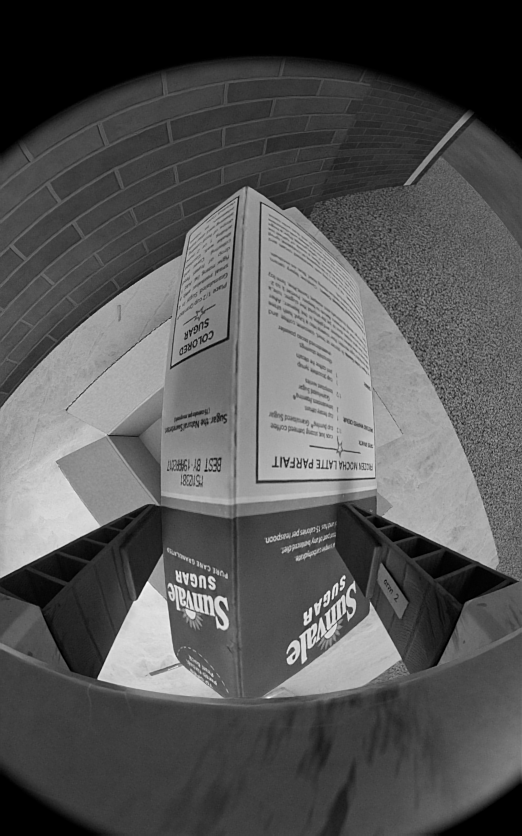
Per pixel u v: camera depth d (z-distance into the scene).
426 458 0.676
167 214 0.459
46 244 0.308
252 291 0.073
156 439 0.586
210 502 0.072
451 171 1.403
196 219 0.534
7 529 0.553
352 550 0.081
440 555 0.056
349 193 1.305
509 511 1.646
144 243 0.511
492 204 1.497
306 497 0.086
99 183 0.263
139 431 0.553
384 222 1.369
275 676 0.076
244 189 0.072
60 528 0.576
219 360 0.072
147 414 0.494
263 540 0.074
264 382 0.075
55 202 0.236
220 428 0.071
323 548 0.095
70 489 0.575
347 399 0.105
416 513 0.684
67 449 0.567
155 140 0.232
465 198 1.439
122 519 0.077
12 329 0.421
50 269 0.374
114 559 0.059
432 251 1.425
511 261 1.538
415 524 0.686
